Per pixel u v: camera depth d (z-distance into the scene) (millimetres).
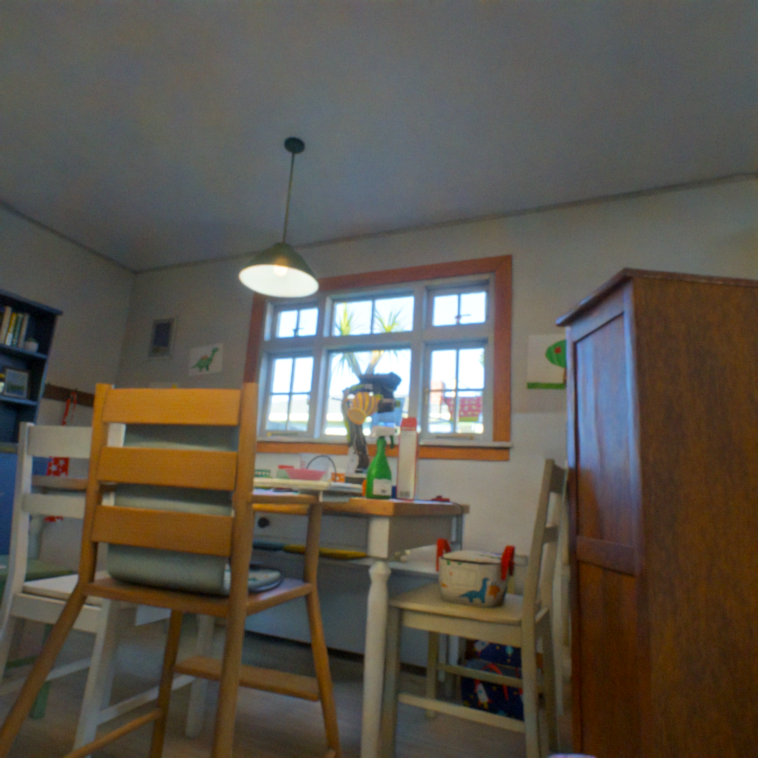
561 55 1930
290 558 2619
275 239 3514
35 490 2090
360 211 3092
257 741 1599
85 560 1013
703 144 2342
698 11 1726
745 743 1032
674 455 1145
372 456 3017
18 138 2628
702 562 1101
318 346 3339
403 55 1977
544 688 1715
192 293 3910
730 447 1158
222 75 2133
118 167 2817
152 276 4134
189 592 992
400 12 1802
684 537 1109
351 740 1647
